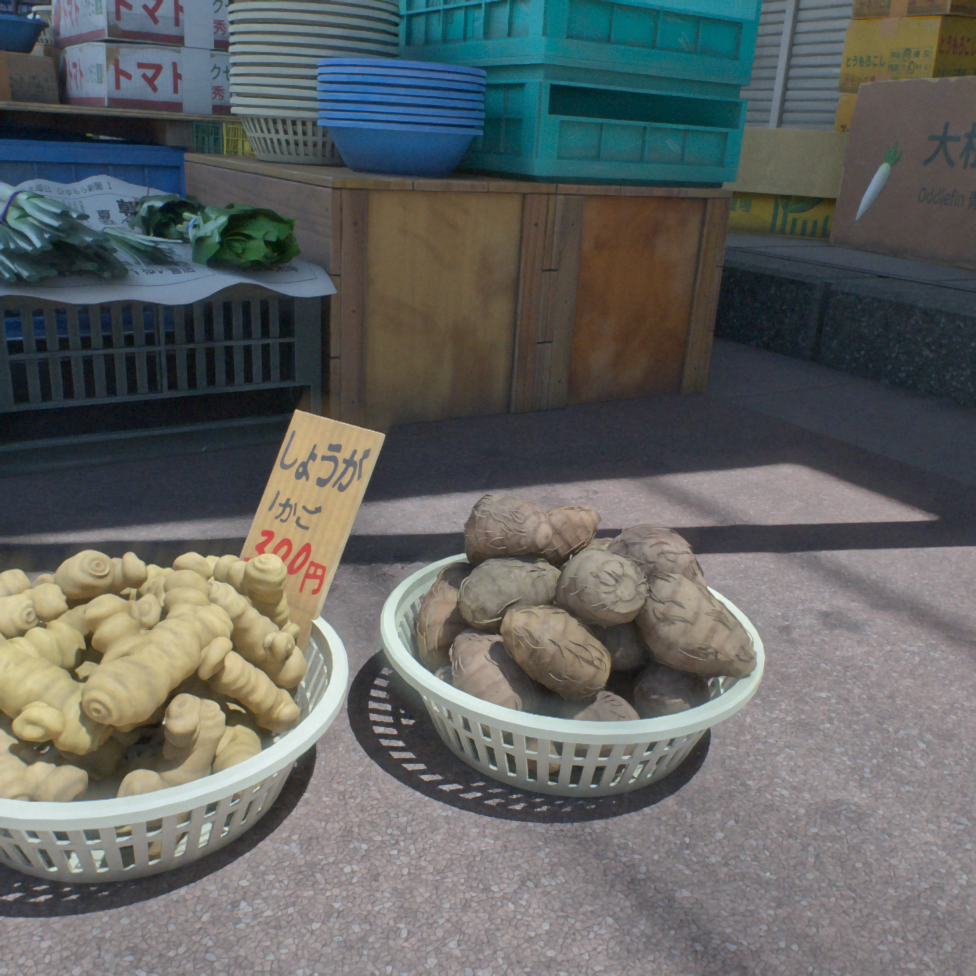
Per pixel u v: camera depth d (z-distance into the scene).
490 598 0.555
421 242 1.153
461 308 1.212
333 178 1.060
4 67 1.698
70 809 0.413
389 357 1.180
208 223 1.011
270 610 0.557
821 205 2.423
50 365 0.968
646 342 1.393
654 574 0.556
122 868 0.459
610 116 1.601
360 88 1.104
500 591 0.555
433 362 1.216
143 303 0.997
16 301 0.923
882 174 2.147
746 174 2.437
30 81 1.726
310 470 0.613
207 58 1.573
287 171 1.164
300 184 1.133
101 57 1.513
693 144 1.347
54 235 0.878
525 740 0.544
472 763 0.562
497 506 0.582
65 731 0.430
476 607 0.558
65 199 1.395
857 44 2.632
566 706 0.540
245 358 1.314
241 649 0.537
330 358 1.132
